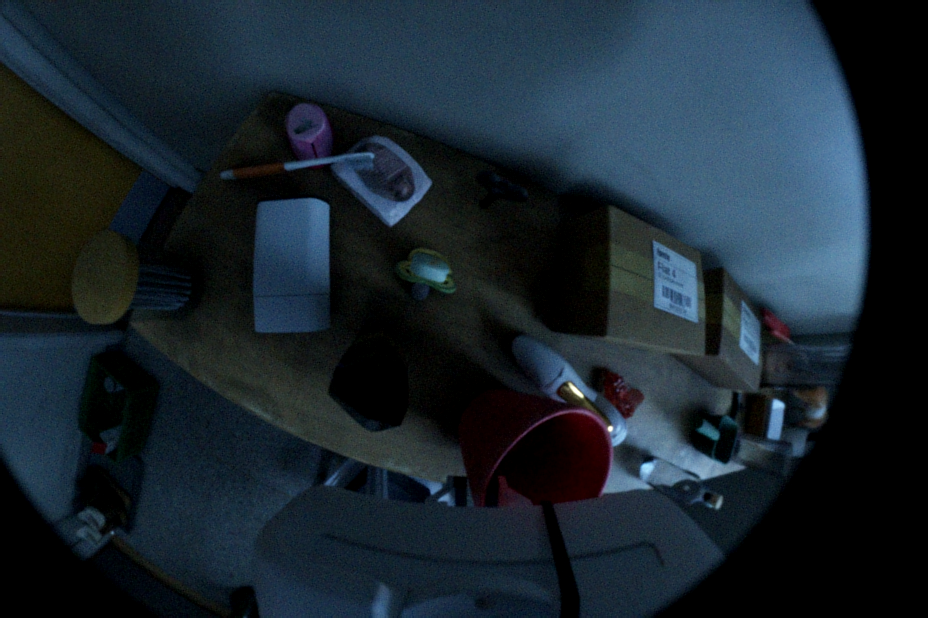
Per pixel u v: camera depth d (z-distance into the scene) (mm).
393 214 231
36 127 337
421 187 241
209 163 814
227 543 513
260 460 696
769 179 104
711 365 173
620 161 194
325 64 229
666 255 183
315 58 224
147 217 919
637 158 180
